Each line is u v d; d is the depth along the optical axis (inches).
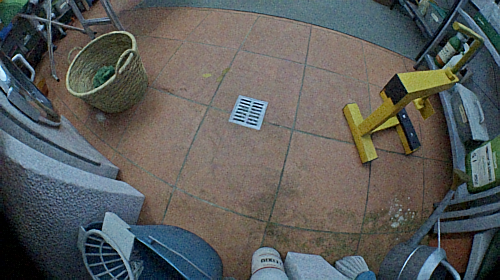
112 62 28.09
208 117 24.37
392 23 43.55
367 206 17.75
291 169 20.87
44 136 6.58
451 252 6.70
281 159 21.56
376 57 33.25
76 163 10.66
